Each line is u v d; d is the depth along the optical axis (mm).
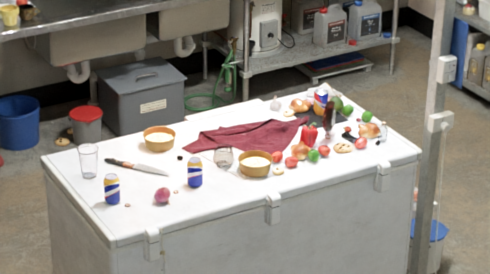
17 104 7040
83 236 4830
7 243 6033
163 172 4975
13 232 6126
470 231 6177
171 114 7130
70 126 7187
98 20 6520
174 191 4840
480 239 6110
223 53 7548
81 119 6844
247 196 4827
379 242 5331
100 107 7214
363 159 5114
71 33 6572
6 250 5976
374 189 5149
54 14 6943
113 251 4572
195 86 7706
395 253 5419
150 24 6960
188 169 4846
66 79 7414
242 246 4912
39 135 7004
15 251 5969
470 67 7467
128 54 7566
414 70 7961
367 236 5273
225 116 5465
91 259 4807
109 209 4727
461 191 6542
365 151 5178
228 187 4890
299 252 5098
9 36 6288
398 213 5310
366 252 5316
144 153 5142
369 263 5359
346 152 5155
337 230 5158
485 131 7182
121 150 5164
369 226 5251
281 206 4924
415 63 8063
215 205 4762
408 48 8288
